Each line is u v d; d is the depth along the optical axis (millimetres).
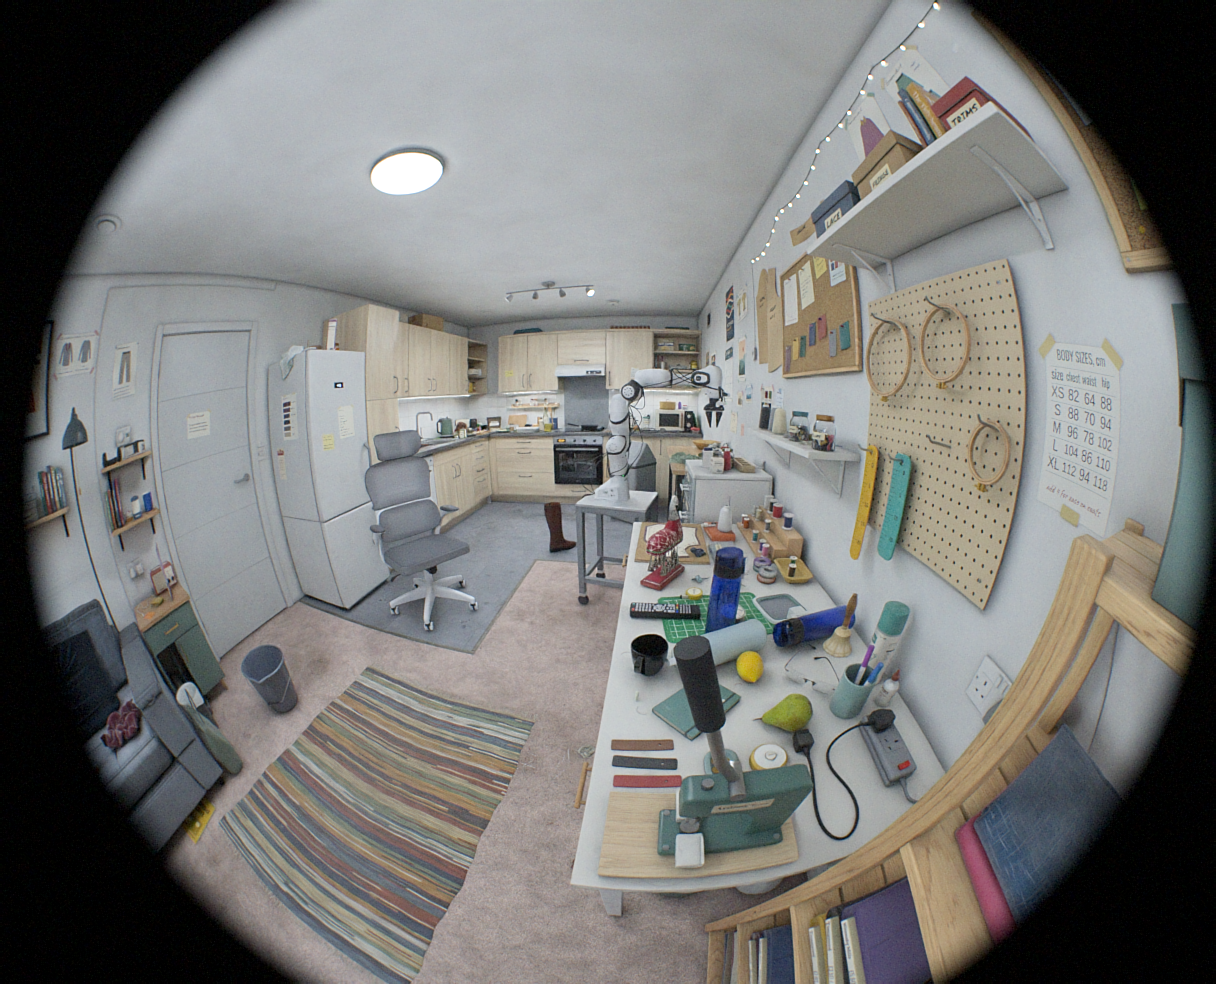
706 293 3243
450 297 3033
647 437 4199
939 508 506
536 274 2684
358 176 784
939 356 472
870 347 706
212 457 1121
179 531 805
